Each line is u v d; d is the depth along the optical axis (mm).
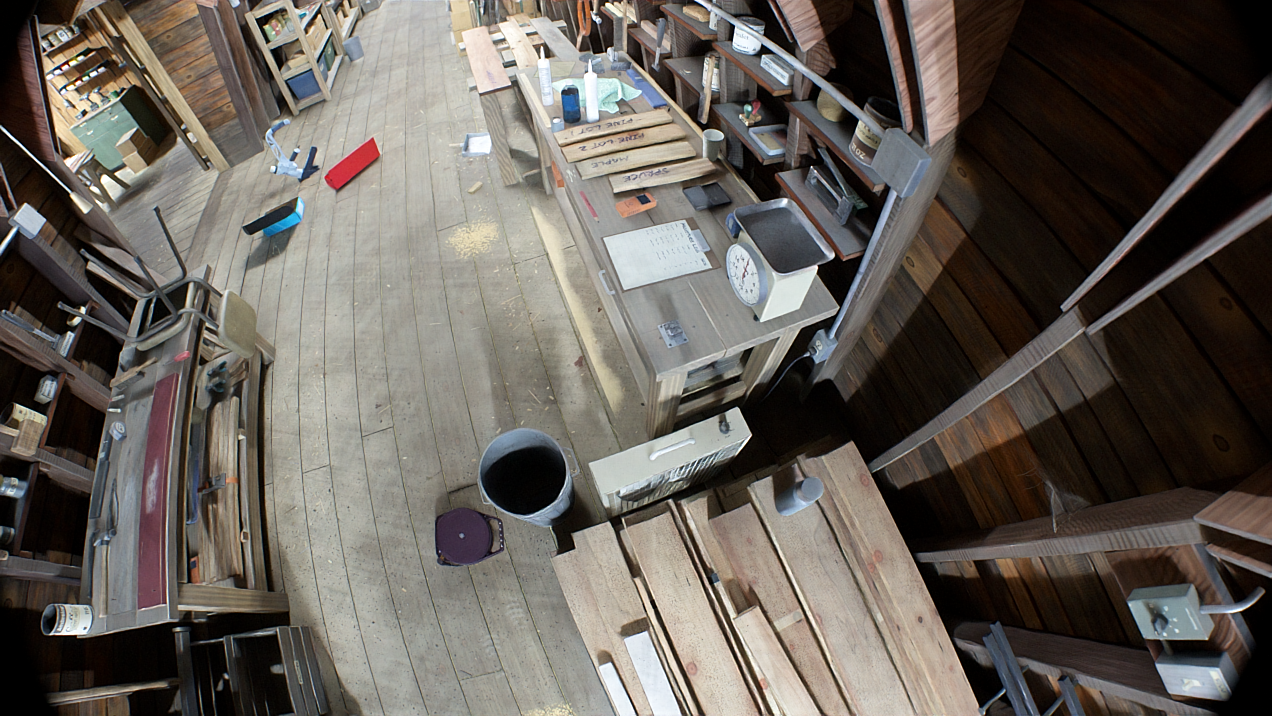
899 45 530
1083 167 478
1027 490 850
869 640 1174
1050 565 789
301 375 2065
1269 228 235
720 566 1367
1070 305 490
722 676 1134
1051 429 734
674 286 1333
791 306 1260
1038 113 518
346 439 1900
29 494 694
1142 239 333
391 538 1681
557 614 1568
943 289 992
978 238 800
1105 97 387
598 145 1653
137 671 926
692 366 1228
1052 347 570
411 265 2452
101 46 2604
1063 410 687
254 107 3154
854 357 1639
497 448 1522
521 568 1659
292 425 1915
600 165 1586
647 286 1331
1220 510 291
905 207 870
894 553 1283
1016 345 790
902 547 1291
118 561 827
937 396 1173
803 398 2003
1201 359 362
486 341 2197
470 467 1872
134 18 1718
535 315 2279
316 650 1371
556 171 2435
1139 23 283
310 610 1461
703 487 1854
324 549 1617
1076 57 400
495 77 2256
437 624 1508
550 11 3837
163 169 3376
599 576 1348
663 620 1257
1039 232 626
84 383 1036
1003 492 952
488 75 2275
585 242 2229
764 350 1610
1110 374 548
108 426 1090
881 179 865
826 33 849
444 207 2700
